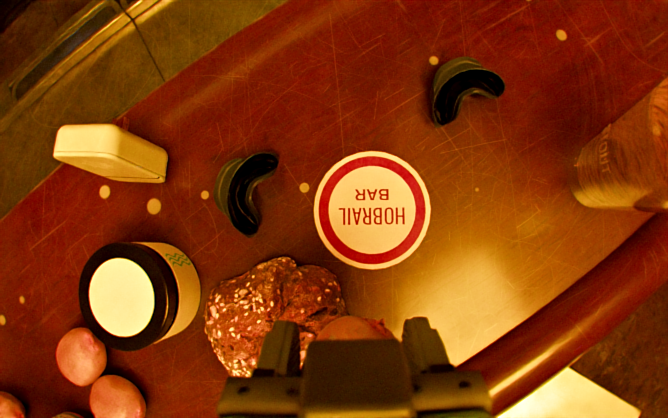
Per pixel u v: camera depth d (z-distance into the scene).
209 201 0.367
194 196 0.369
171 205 0.371
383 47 0.363
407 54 0.360
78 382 0.331
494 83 0.330
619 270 0.309
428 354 0.174
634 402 1.256
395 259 0.345
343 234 0.351
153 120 0.379
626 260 0.311
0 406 0.333
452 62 0.327
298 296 0.324
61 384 0.369
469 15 0.358
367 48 0.364
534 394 0.493
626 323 1.291
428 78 0.357
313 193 0.359
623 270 0.308
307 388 0.118
